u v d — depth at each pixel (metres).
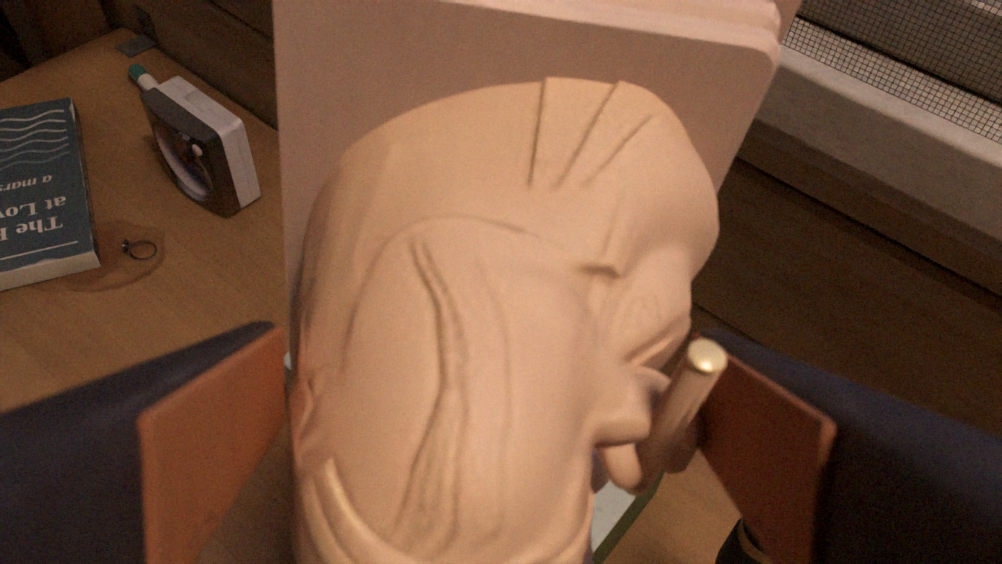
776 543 0.083
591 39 0.117
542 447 0.094
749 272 0.468
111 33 0.812
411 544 0.091
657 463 0.111
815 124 0.335
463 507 0.089
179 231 0.654
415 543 0.091
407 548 0.091
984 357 0.400
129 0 0.793
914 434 0.065
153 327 0.595
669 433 0.105
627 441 0.109
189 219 0.663
